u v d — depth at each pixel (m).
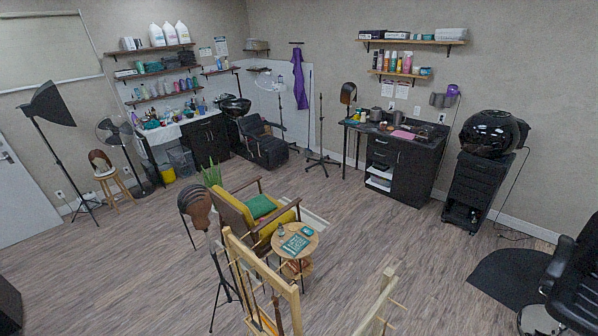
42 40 2.653
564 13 1.853
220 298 2.201
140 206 3.394
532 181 2.428
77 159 3.229
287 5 3.615
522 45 2.090
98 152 2.934
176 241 2.810
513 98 2.276
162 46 3.337
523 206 2.569
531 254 2.403
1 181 2.634
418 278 2.268
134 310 2.139
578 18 1.815
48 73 2.768
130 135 3.489
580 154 2.108
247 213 2.013
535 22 1.981
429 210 3.036
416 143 2.642
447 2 2.326
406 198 3.032
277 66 4.281
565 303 1.454
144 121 3.459
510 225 2.716
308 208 3.186
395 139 2.795
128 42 3.046
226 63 4.191
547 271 1.486
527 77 2.150
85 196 3.276
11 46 2.508
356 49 3.156
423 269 2.345
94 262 2.605
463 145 2.740
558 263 1.485
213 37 3.987
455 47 2.427
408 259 2.450
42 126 2.886
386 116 3.114
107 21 3.003
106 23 3.002
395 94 3.043
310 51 3.668
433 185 3.179
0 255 2.741
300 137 4.623
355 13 2.976
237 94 4.643
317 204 3.245
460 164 2.444
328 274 2.355
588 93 1.934
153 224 3.071
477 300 2.063
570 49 1.907
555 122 2.140
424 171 2.726
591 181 2.126
